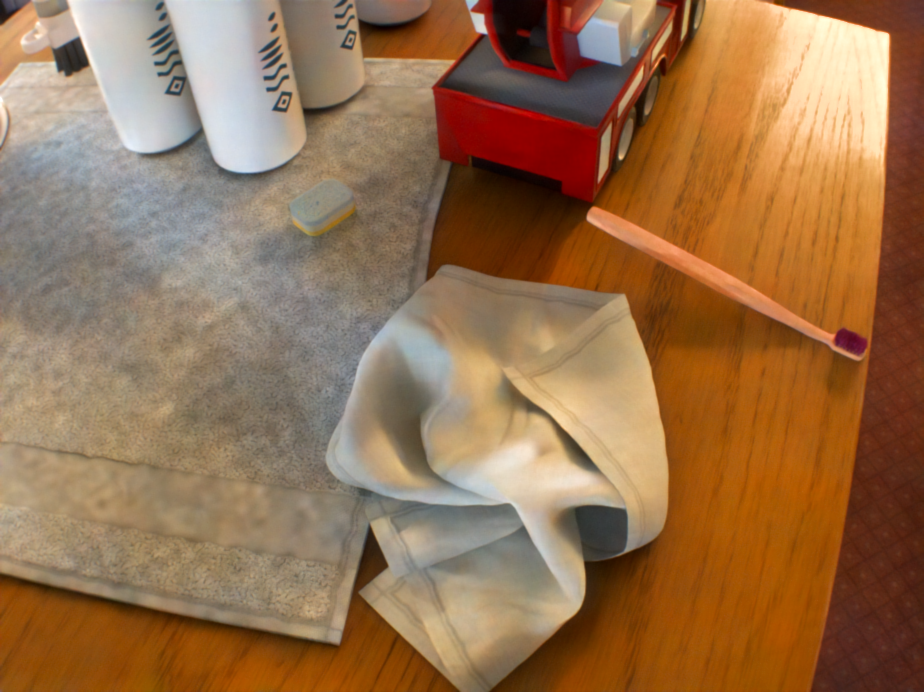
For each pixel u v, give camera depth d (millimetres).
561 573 356
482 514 401
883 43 641
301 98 582
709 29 653
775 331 466
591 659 362
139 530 404
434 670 363
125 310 492
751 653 358
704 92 600
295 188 548
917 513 1176
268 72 499
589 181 492
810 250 502
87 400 453
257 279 501
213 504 412
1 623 378
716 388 445
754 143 564
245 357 466
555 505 359
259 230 526
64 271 515
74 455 432
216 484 419
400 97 602
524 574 386
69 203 555
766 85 605
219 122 518
